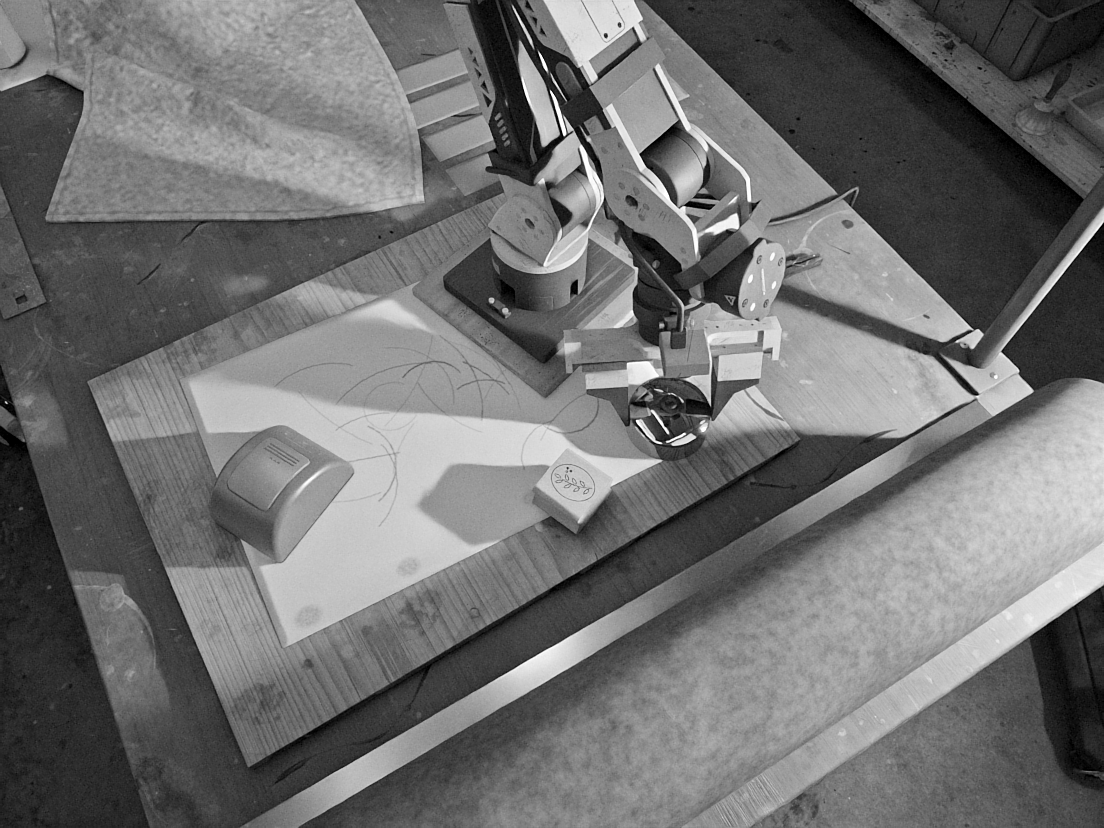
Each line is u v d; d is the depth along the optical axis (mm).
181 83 1072
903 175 2202
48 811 1476
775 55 2428
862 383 888
